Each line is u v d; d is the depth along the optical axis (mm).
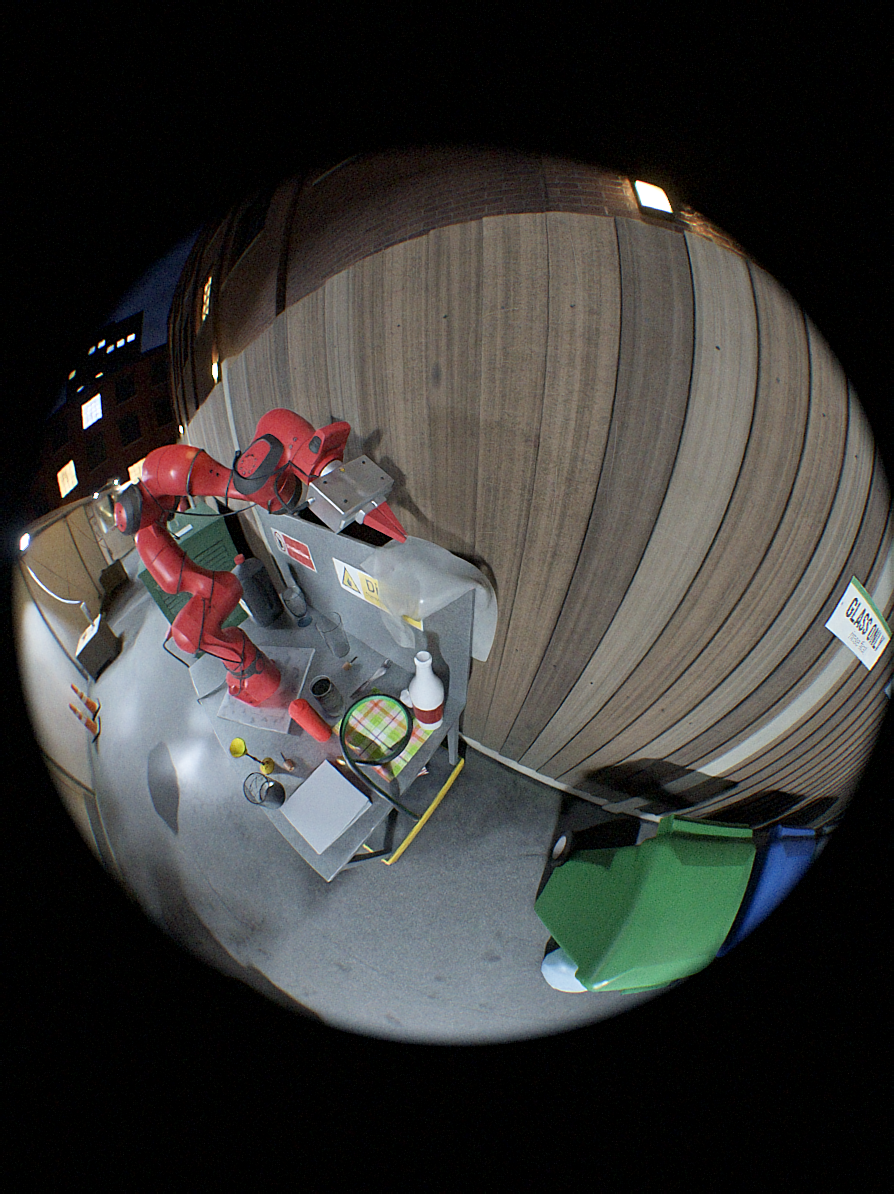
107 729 726
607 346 223
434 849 908
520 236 143
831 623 132
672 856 275
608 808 960
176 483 296
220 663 754
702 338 130
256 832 796
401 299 291
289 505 458
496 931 544
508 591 574
